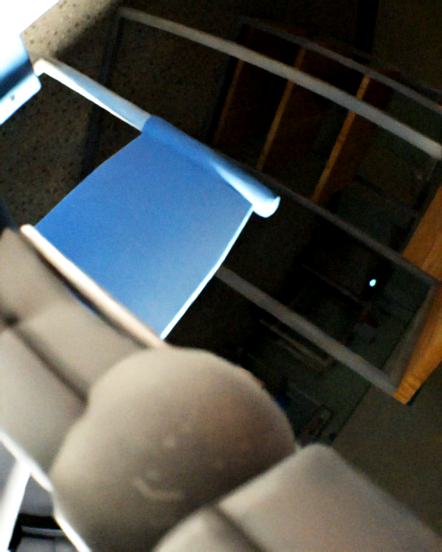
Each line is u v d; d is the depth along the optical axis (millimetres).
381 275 4165
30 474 60
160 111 1348
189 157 433
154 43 1134
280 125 1481
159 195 420
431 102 1141
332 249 4313
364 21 2139
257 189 418
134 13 918
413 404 4134
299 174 2861
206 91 1485
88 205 414
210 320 3023
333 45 1455
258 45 1440
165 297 388
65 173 1162
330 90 770
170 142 436
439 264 1339
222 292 2898
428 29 1873
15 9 150
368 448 4058
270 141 1504
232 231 411
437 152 708
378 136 2885
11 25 154
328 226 4472
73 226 406
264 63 816
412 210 1741
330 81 1629
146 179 425
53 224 406
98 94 456
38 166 1063
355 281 4180
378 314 4485
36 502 60
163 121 442
